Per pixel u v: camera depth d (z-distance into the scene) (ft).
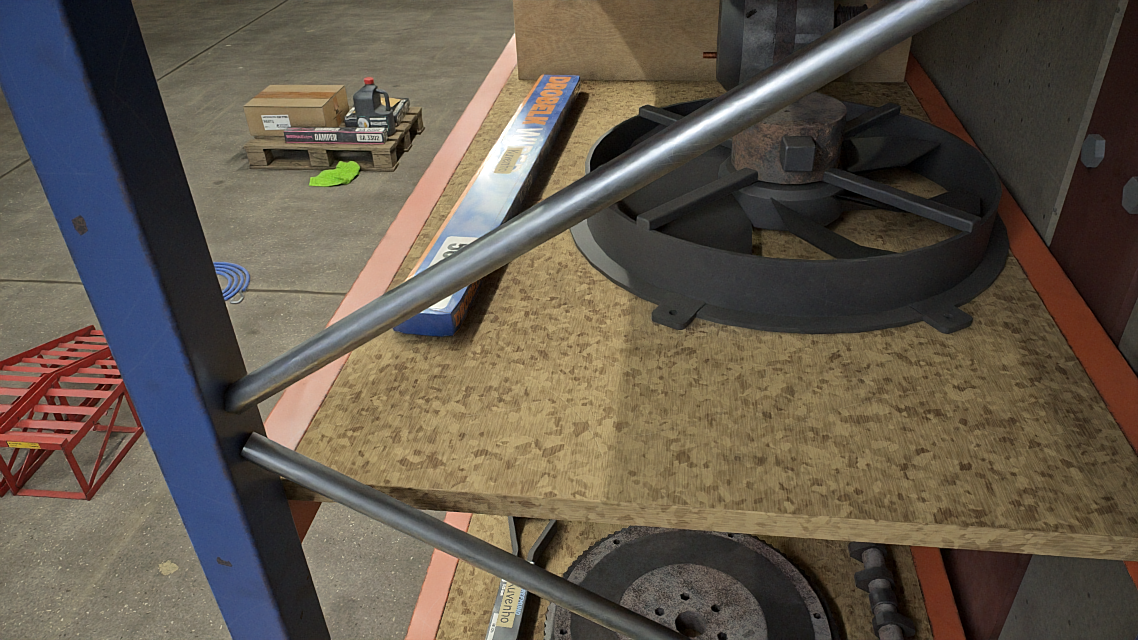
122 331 1.279
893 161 2.488
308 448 1.716
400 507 1.528
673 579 2.891
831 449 1.657
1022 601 2.490
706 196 2.191
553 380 1.872
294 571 1.703
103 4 1.073
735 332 1.999
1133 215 1.972
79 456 8.638
